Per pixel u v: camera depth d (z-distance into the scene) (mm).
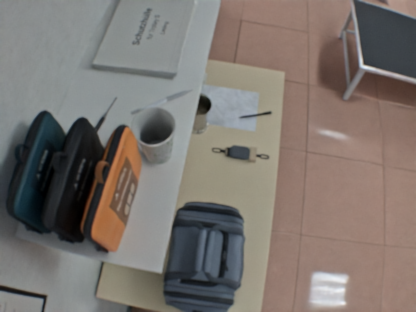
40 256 752
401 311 1947
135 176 623
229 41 2857
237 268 1123
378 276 2058
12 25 502
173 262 1114
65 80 755
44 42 624
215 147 1485
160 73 782
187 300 1054
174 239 1151
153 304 1203
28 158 523
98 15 856
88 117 746
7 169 577
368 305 1976
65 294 930
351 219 2227
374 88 2712
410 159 2438
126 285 1229
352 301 1990
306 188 2315
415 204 2280
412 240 2163
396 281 2040
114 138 541
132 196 625
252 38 2882
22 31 538
